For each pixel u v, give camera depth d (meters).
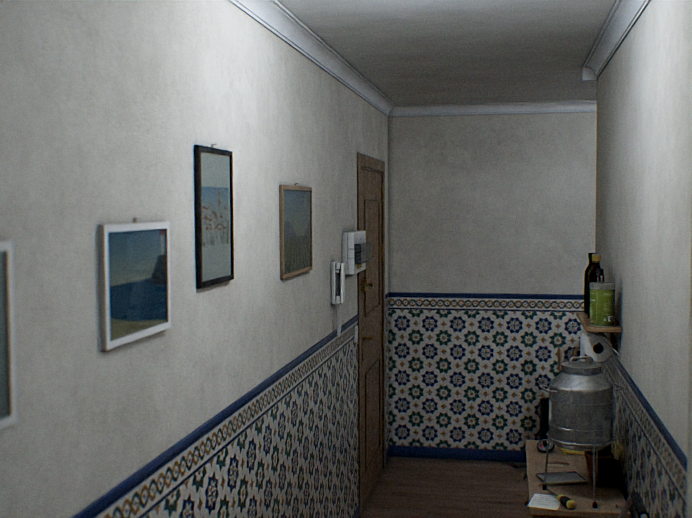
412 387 6.297
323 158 4.081
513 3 3.061
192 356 2.410
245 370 2.894
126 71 1.987
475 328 6.190
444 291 6.215
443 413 6.269
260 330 3.065
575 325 6.064
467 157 6.129
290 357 3.487
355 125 4.917
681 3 2.234
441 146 6.157
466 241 6.165
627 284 3.232
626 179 3.276
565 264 6.052
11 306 1.509
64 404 1.718
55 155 1.679
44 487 1.645
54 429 1.681
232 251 2.709
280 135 3.317
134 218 2.029
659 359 2.533
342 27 3.455
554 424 3.168
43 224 1.637
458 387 6.237
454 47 3.905
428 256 6.220
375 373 5.706
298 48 3.562
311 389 3.856
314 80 3.886
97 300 1.853
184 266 2.347
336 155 4.385
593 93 5.543
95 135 1.840
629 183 3.193
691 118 2.102
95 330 1.845
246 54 2.886
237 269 2.803
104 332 1.867
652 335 2.660
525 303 6.116
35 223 1.609
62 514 1.712
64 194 1.713
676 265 2.282
